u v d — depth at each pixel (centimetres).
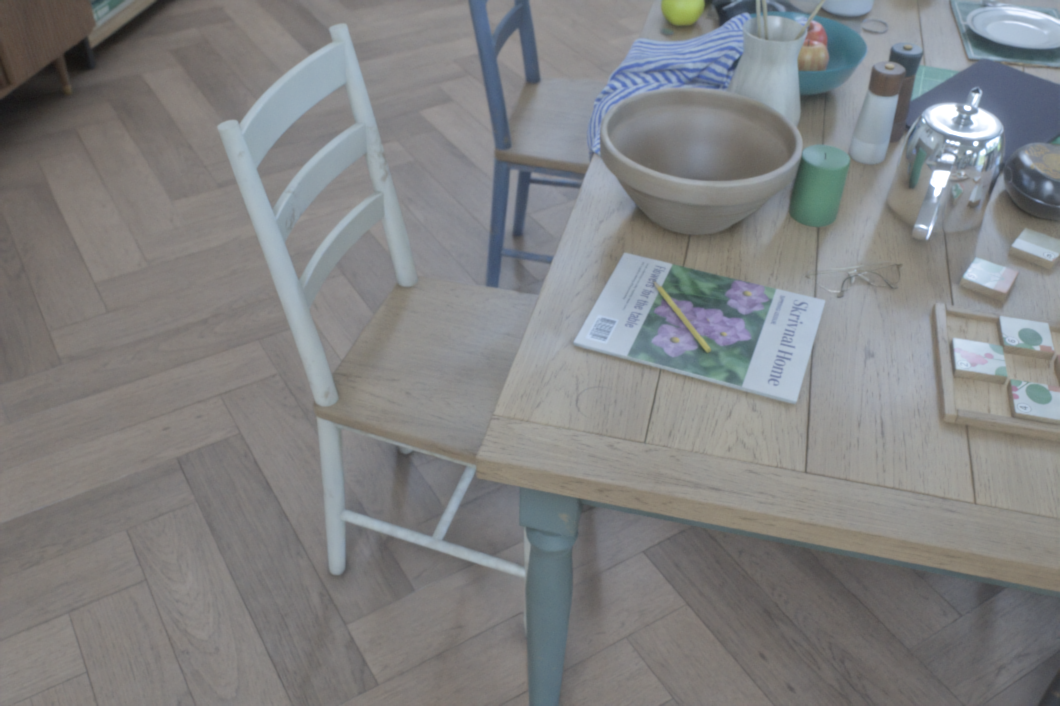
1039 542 106.0
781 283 139.2
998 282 137.8
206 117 325.8
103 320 248.1
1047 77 188.7
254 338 243.9
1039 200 149.0
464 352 172.1
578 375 124.3
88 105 330.6
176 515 202.5
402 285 185.6
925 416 119.9
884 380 124.6
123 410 224.7
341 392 164.1
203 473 211.1
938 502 109.9
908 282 139.8
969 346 126.8
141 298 254.8
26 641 180.4
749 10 198.7
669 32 200.1
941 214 147.2
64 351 239.2
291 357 239.0
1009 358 127.3
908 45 161.0
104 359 237.3
